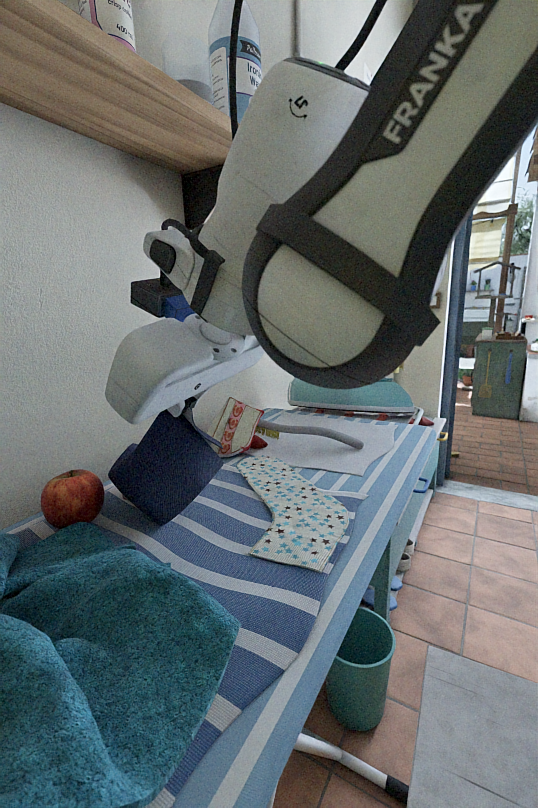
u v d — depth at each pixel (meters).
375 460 0.606
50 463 0.521
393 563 1.282
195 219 0.691
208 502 0.489
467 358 7.552
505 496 2.230
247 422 0.633
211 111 0.483
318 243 0.165
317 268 0.169
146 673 0.249
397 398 0.874
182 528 0.433
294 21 0.948
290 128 0.226
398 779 0.929
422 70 0.139
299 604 0.315
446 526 1.952
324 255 0.164
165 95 0.425
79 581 0.307
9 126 0.443
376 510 0.459
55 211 0.495
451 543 1.815
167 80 0.419
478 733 0.352
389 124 0.147
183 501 0.423
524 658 1.228
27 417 0.490
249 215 0.257
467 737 0.349
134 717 0.228
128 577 0.299
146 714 0.229
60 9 0.319
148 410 0.331
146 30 0.588
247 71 0.613
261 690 0.247
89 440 0.569
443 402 2.263
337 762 0.967
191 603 0.287
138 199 0.603
